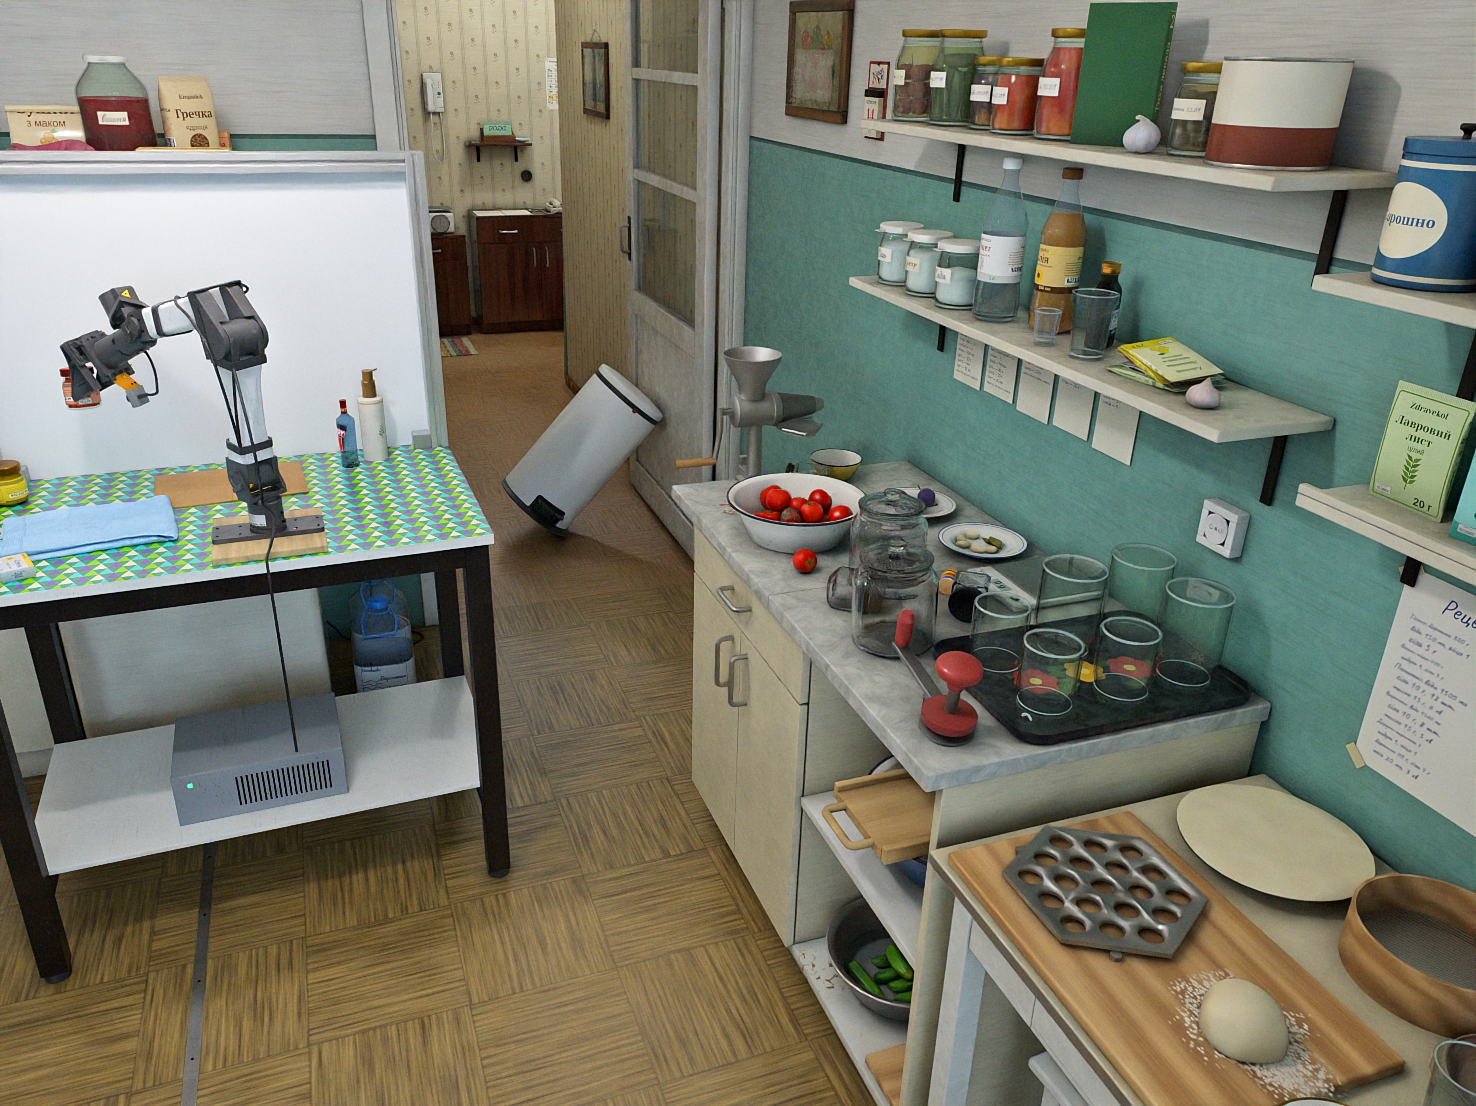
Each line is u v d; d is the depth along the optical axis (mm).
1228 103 1444
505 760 2993
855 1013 2097
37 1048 2124
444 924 2435
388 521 2270
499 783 2472
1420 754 1497
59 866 2232
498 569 4073
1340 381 1543
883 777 1937
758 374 2381
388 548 2156
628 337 4629
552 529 4225
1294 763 1701
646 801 2845
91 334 2210
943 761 1562
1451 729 1451
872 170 2706
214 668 2836
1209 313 1750
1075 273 1942
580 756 3017
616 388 4132
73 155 2197
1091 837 1543
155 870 2574
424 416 2688
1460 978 1347
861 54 2689
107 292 2154
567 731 3125
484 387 6206
